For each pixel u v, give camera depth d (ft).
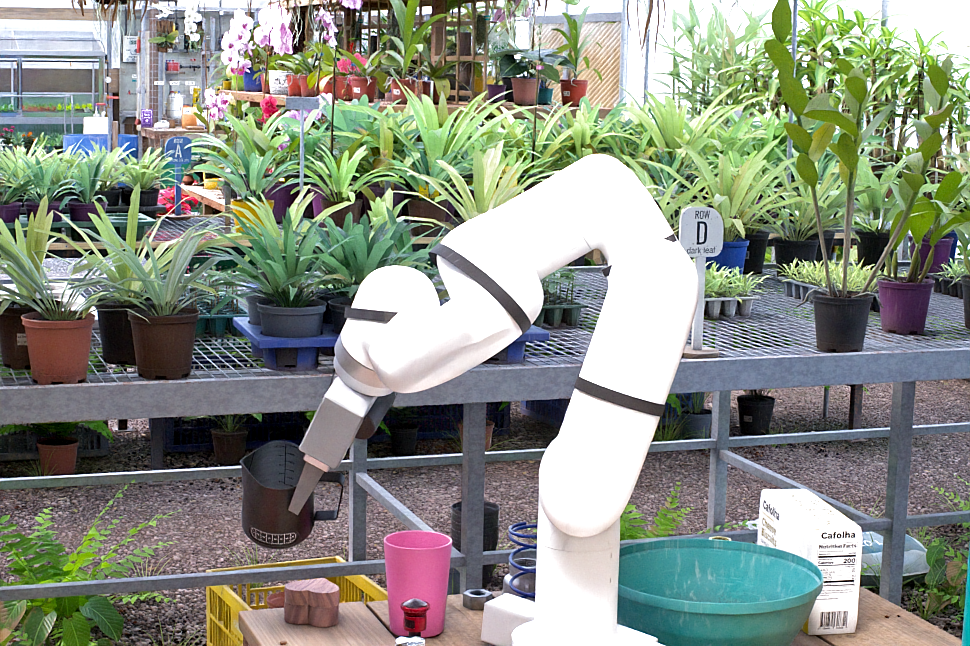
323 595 6.258
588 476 4.958
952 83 27.514
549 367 10.514
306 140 20.670
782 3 10.978
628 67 41.945
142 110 42.462
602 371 4.923
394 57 25.337
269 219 13.279
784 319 13.132
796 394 24.223
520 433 21.153
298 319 10.289
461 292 5.127
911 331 12.446
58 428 18.013
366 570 12.037
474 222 5.266
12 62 54.476
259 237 10.953
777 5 10.988
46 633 12.042
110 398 9.596
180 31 56.158
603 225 5.187
